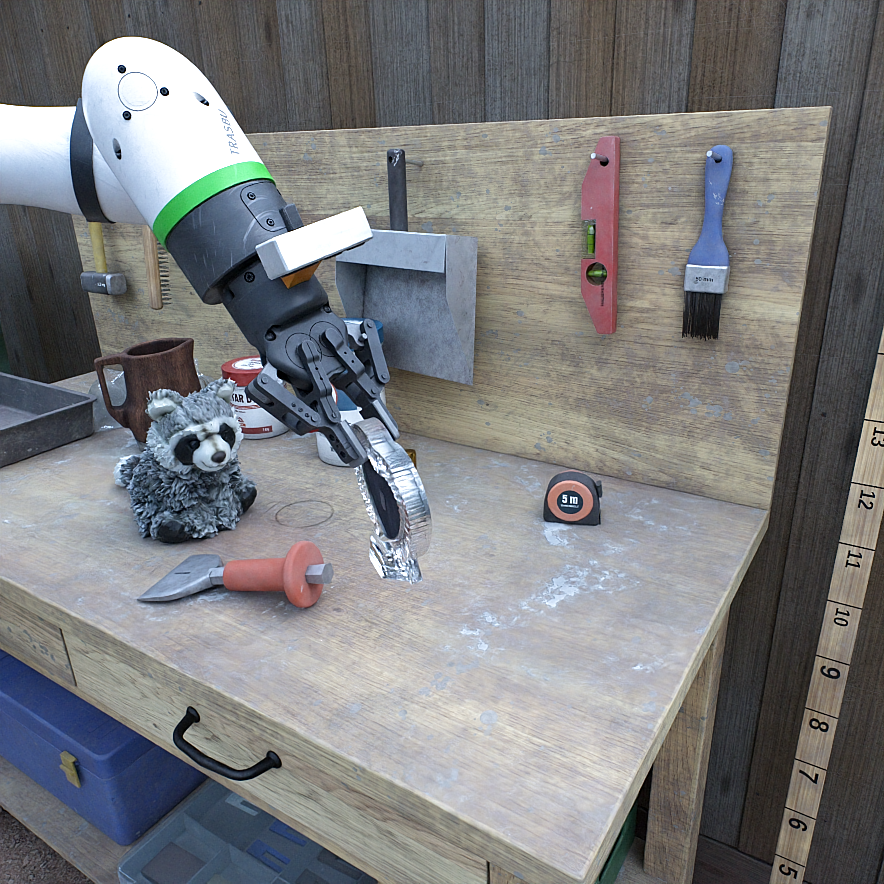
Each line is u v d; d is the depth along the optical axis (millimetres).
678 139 904
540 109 1075
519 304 1100
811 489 1044
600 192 952
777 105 907
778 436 959
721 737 1268
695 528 962
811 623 1112
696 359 983
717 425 998
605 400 1076
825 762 994
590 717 656
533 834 547
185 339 1257
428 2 1108
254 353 1458
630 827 1246
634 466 1087
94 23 1510
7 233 1966
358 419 1150
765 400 952
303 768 751
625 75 993
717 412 992
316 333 601
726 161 867
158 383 1198
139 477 987
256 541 967
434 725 653
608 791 581
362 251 1120
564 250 1033
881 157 870
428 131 1085
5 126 656
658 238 957
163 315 1575
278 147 1249
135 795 1307
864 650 1080
